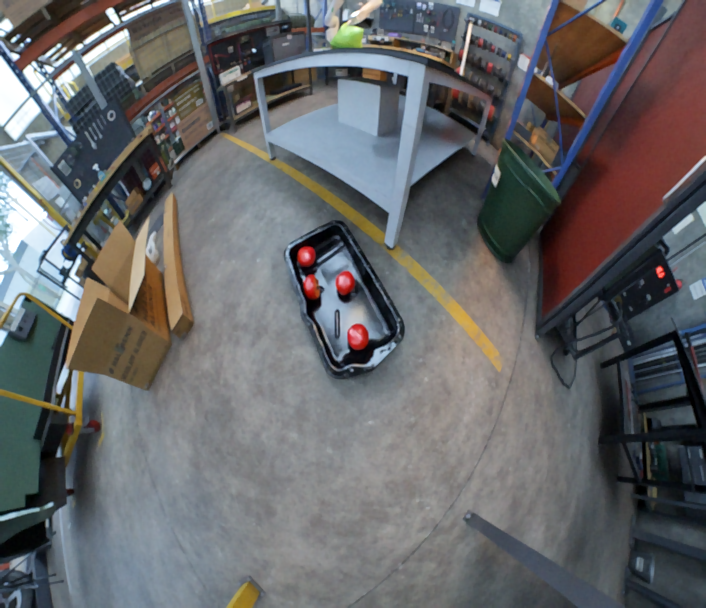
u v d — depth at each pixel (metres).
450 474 0.506
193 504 0.341
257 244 0.922
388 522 0.438
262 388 0.648
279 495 0.473
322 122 1.094
